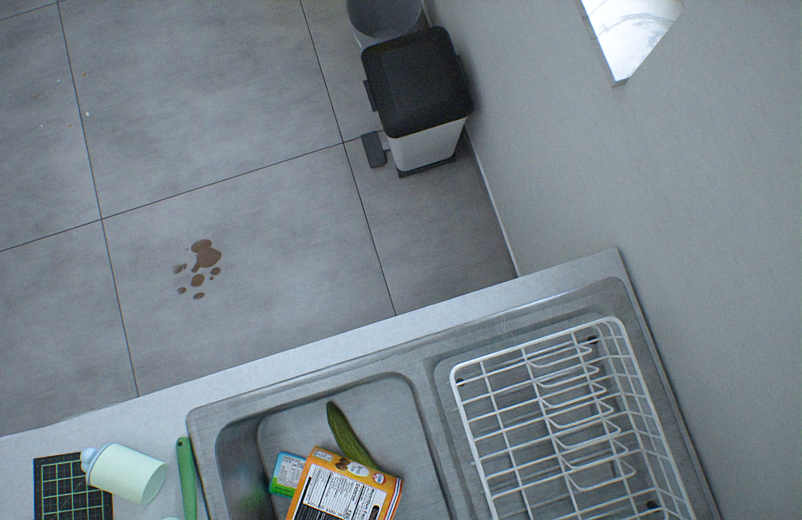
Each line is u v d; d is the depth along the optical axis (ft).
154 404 2.864
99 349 5.906
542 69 3.246
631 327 2.817
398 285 5.884
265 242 6.031
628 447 2.737
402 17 6.127
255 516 3.006
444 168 6.089
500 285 2.893
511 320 2.851
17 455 2.849
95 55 6.531
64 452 2.841
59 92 6.466
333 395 3.375
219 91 6.374
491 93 4.525
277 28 6.483
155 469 2.641
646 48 2.322
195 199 6.155
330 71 6.355
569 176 3.355
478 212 5.985
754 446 2.218
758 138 1.668
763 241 1.789
